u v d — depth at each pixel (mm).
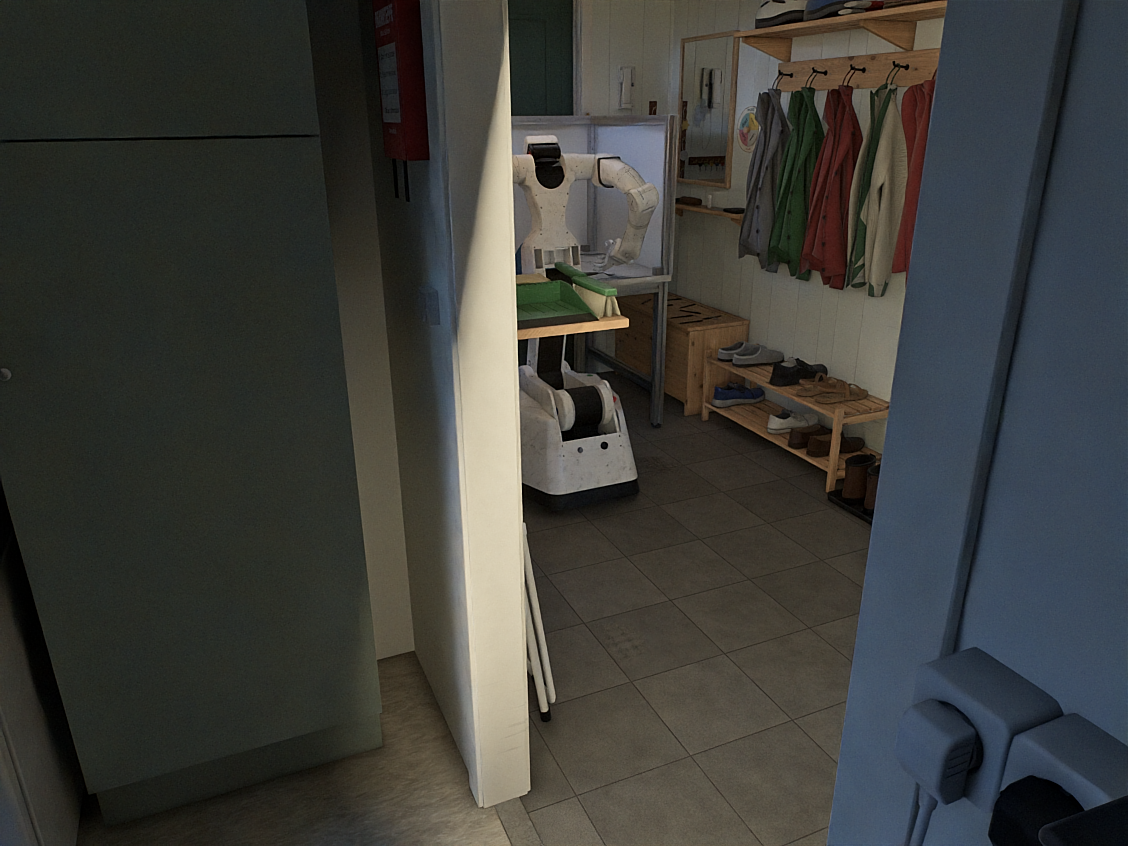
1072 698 435
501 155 1352
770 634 2406
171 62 1309
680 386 4164
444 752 1970
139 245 1375
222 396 1509
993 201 420
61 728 1716
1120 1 361
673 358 4186
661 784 1870
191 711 1688
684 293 4664
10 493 1418
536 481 3082
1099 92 376
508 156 1363
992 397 441
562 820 1777
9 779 1346
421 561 2049
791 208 3460
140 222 1364
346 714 1842
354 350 1995
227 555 1611
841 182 3280
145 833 1753
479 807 1812
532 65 4194
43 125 1269
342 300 1944
